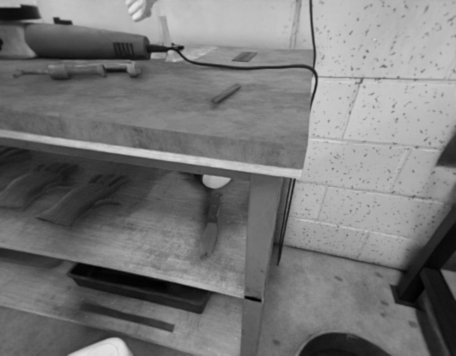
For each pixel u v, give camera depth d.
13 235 0.634
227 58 0.639
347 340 0.698
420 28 0.675
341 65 0.756
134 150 0.320
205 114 0.330
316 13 0.703
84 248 0.598
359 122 0.834
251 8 0.731
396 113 0.795
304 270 1.142
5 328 0.964
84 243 0.610
